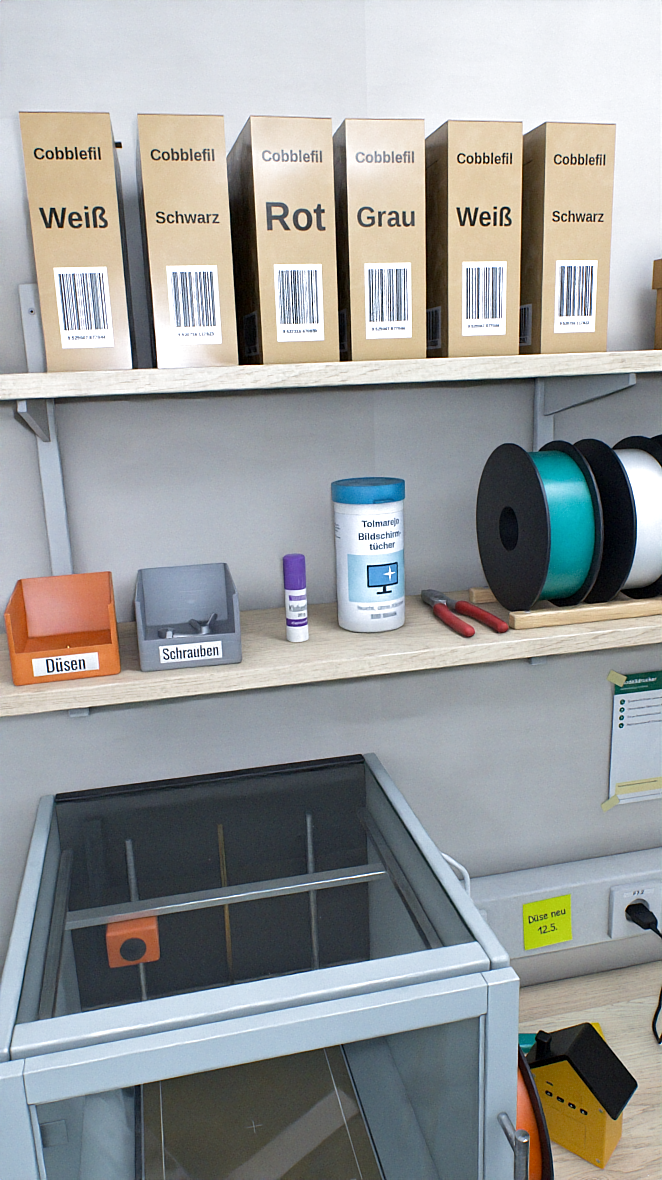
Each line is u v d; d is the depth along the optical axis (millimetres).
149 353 1006
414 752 1206
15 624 888
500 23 1003
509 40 1010
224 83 956
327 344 819
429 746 1209
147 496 1044
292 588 934
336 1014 662
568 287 855
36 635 992
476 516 1097
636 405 1154
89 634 997
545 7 1010
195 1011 665
